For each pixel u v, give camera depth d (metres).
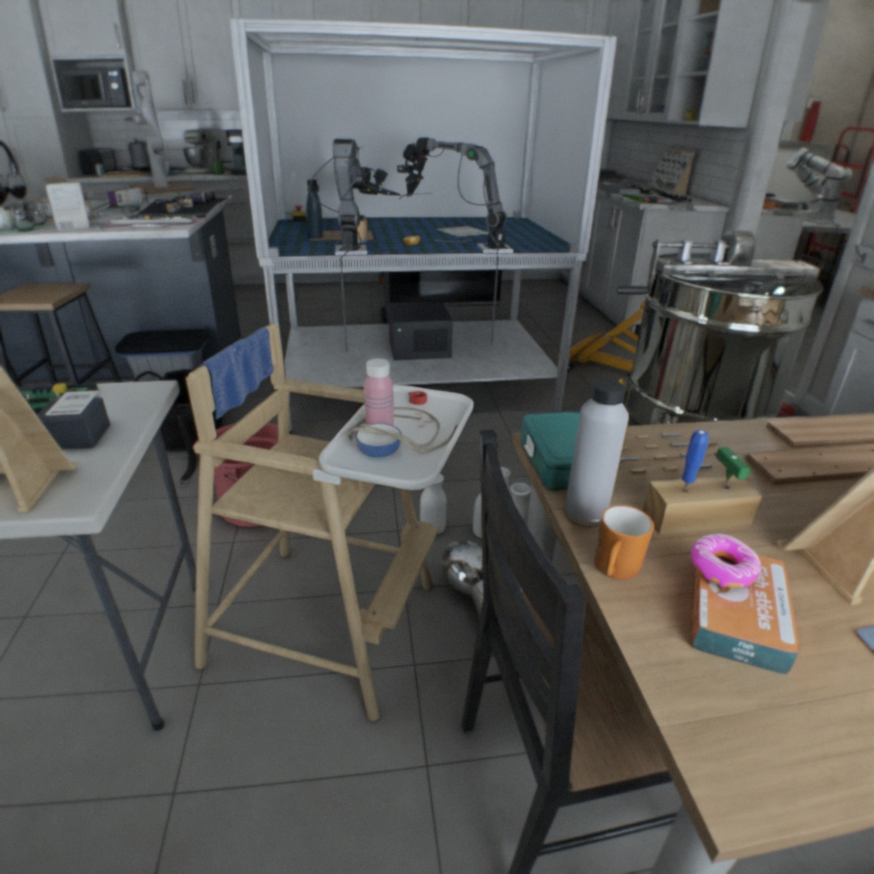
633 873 1.186
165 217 2.634
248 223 4.707
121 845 1.198
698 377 1.809
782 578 0.871
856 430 1.365
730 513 1.034
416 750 1.424
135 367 2.971
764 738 0.689
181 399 2.923
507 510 0.864
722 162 3.728
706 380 1.800
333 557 2.036
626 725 1.013
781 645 0.758
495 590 1.066
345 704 1.532
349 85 2.887
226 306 3.501
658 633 0.834
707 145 3.875
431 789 1.339
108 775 1.331
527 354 3.141
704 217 3.725
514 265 2.503
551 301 4.796
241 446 1.278
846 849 1.217
